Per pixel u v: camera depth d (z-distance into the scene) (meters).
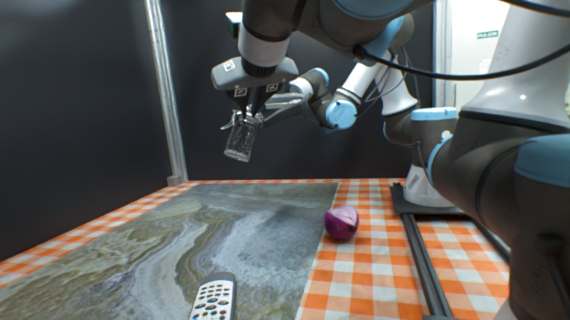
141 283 0.474
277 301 0.401
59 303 0.441
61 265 0.559
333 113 0.599
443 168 0.309
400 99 0.712
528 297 0.191
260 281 0.451
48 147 0.693
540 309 0.184
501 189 0.216
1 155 0.604
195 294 0.433
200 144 1.112
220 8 0.982
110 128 0.863
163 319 0.386
